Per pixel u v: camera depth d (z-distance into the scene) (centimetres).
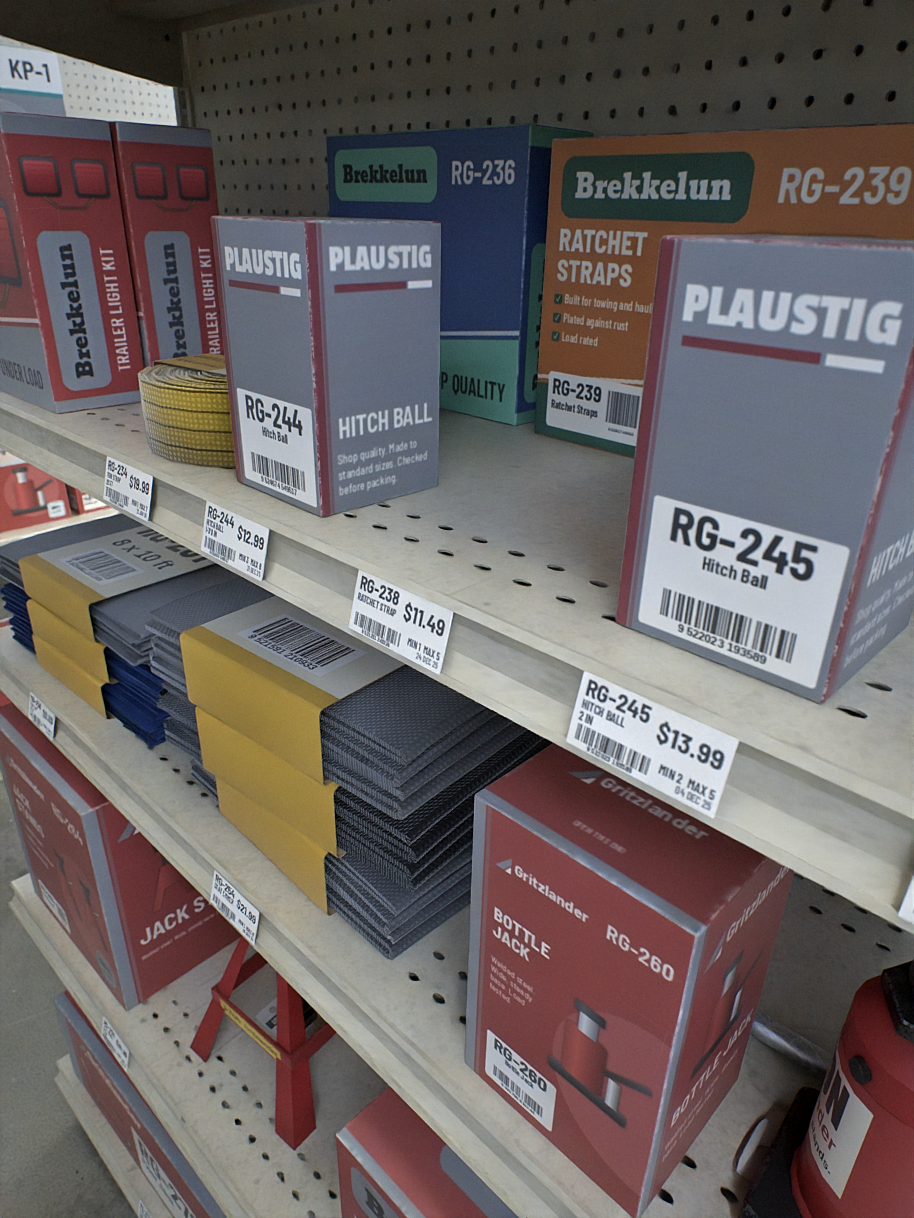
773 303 26.0
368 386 44.6
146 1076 92.5
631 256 53.2
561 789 42.8
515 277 61.1
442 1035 53.6
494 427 65.3
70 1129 136.8
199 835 70.0
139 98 230.9
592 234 54.8
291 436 45.0
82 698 87.8
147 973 97.5
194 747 68.4
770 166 45.6
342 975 57.6
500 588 37.6
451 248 64.5
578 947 40.1
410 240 43.3
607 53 61.2
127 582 84.1
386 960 58.8
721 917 36.0
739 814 28.4
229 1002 88.0
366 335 43.4
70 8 86.9
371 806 55.8
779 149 45.0
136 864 91.1
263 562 44.9
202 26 91.5
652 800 42.2
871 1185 38.0
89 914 94.8
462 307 65.6
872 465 25.4
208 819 71.8
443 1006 55.5
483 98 69.9
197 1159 85.4
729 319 27.2
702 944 35.3
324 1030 85.7
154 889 94.2
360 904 58.9
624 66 60.6
